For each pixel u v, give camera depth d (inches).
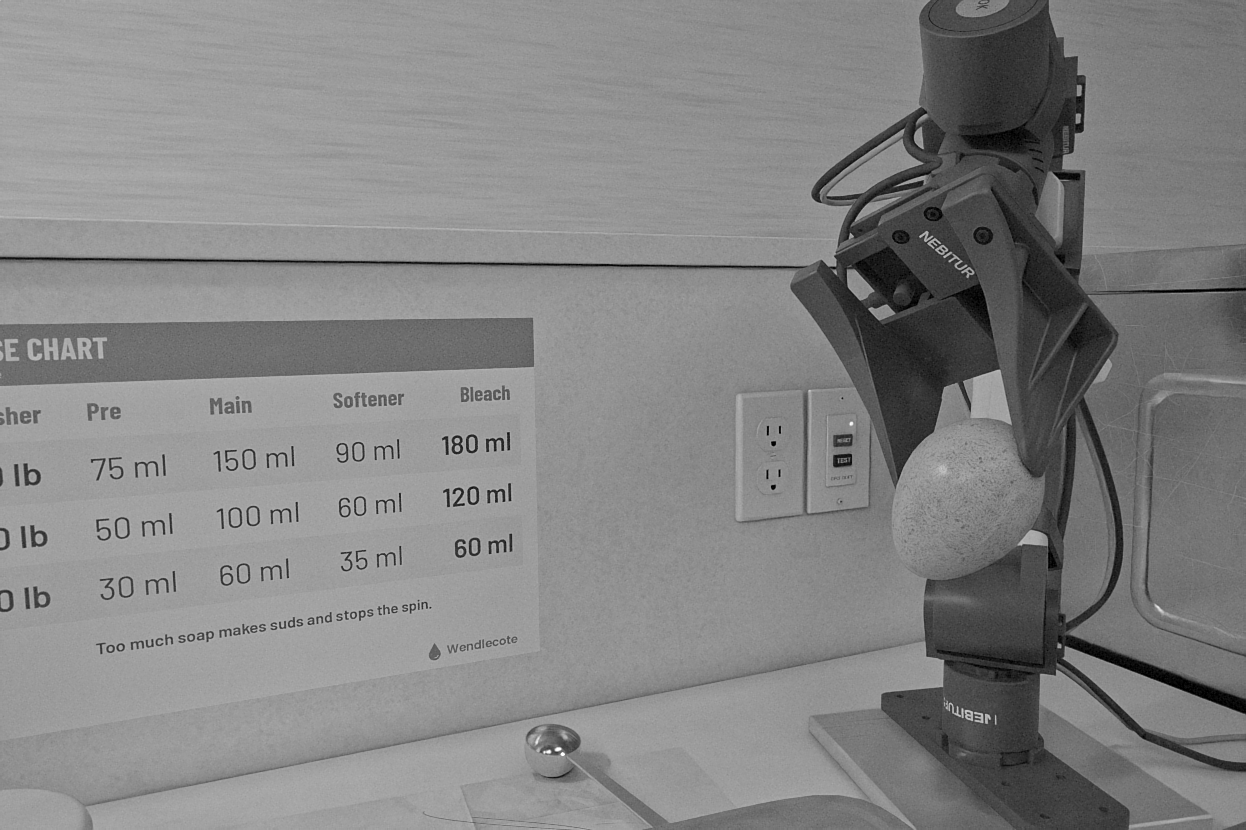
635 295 30.14
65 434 23.89
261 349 25.63
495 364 28.40
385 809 24.43
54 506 23.93
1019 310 15.33
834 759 26.94
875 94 43.82
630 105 38.80
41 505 23.80
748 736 28.45
